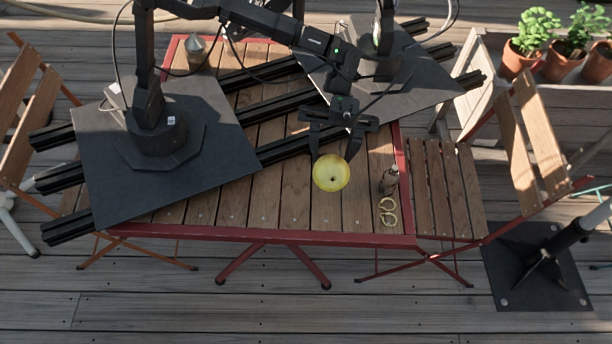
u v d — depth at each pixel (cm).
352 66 66.8
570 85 149.0
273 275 156.9
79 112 98.6
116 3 257.1
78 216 82.8
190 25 246.4
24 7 142.6
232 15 62.3
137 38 68.2
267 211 90.0
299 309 149.6
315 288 154.5
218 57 119.5
